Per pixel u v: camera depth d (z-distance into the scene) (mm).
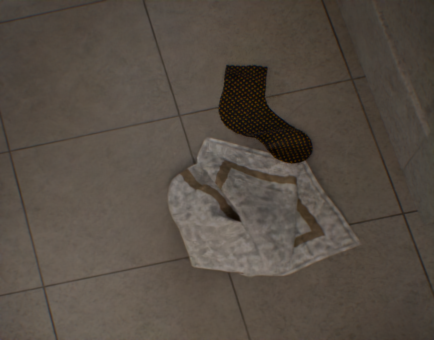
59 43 1391
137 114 1347
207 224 1225
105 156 1334
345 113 1316
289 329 1240
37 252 1304
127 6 1397
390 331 1226
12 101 1373
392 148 1295
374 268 1251
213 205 1236
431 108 1001
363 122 1310
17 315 1282
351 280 1250
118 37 1384
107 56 1377
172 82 1356
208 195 1242
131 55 1374
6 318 1283
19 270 1300
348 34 1349
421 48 944
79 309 1276
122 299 1274
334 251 1257
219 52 1361
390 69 1123
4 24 1409
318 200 1276
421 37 929
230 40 1365
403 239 1258
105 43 1384
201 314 1257
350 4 1248
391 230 1263
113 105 1355
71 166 1335
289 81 1338
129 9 1395
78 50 1385
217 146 1314
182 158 1322
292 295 1252
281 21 1365
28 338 1272
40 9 1410
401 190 1277
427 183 1126
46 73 1380
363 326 1232
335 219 1260
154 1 1395
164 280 1275
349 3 1253
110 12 1397
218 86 1347
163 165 1322
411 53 995
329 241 1259
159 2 1394
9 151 1351
